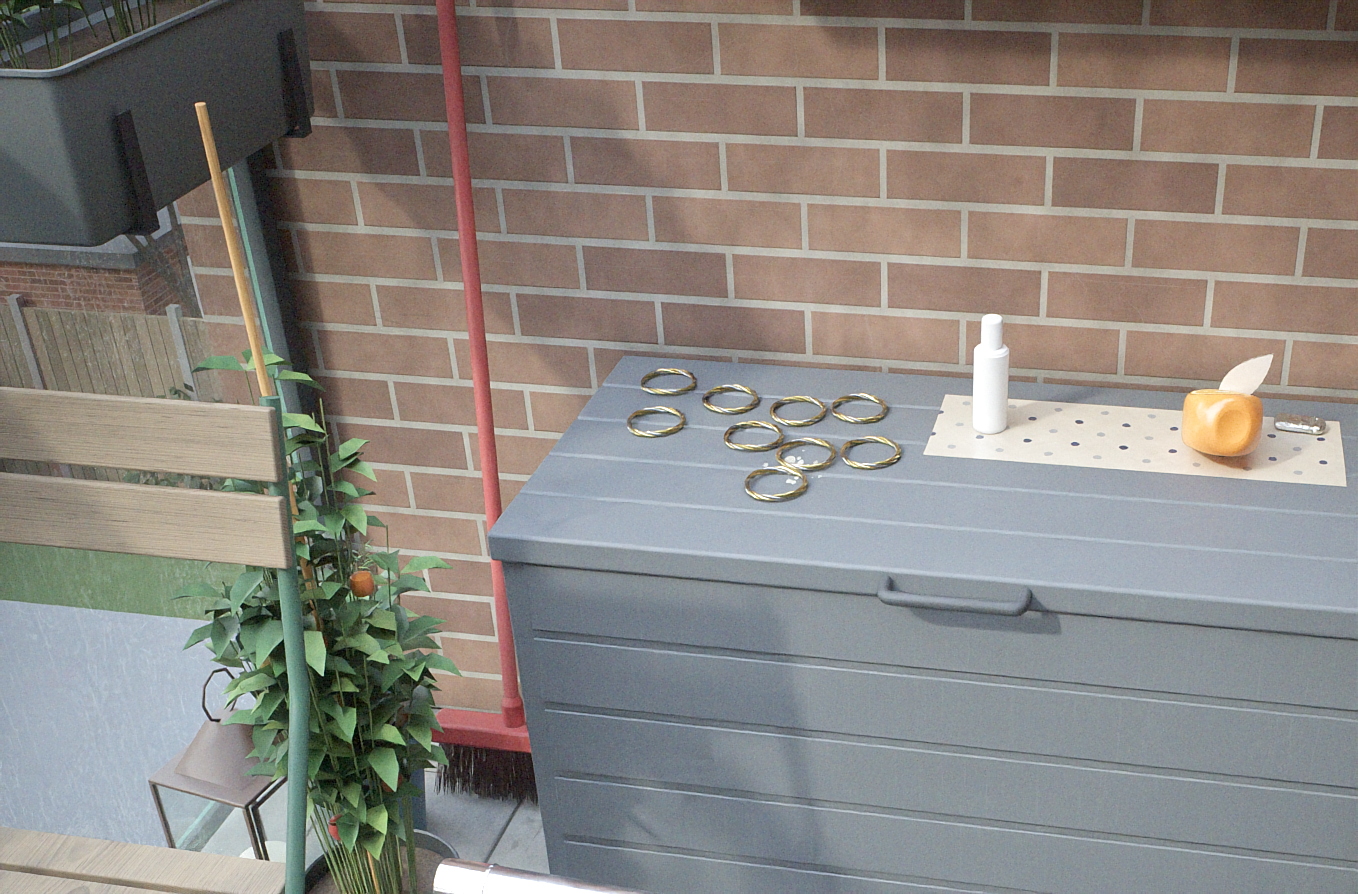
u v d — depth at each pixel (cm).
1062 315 204.6
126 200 159.4
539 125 205.1
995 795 185.4
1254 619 165.9
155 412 136.3
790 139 199.6
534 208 211.2
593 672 187.6
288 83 185.7
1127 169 193.4
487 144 207.8
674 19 194.7
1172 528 177.4
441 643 252.6
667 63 197.7
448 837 233.1
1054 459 191.1
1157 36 184.9
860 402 205.5
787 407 204.4
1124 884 188.5
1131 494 183.9
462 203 202.3
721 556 174.8
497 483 218.6
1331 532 176.0
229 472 136.9
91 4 174.5
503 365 224.4
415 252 217.9
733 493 185.9
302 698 144.5
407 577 173.6
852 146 198.5
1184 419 188.0
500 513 220.5
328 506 166.0
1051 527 178.0
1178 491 184.3
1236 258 196.4
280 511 137.3
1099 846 186.3
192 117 168.3
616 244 211.5
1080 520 179.2
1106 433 196.5
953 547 174.8
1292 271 195.9
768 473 189.8
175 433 136.6
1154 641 170.5
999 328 190.6
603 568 178.7
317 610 163.9
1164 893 188.0
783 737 187.1
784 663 181.6
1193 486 185.2
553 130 205.1
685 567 176.4
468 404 228.8
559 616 184.3
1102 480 186.8
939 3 187.7
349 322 225.6
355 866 185.3
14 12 150.6
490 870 142.2
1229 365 203.7
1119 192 195.0
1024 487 185.8
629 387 210.9
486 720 235.4
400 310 223.0
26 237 157.3
